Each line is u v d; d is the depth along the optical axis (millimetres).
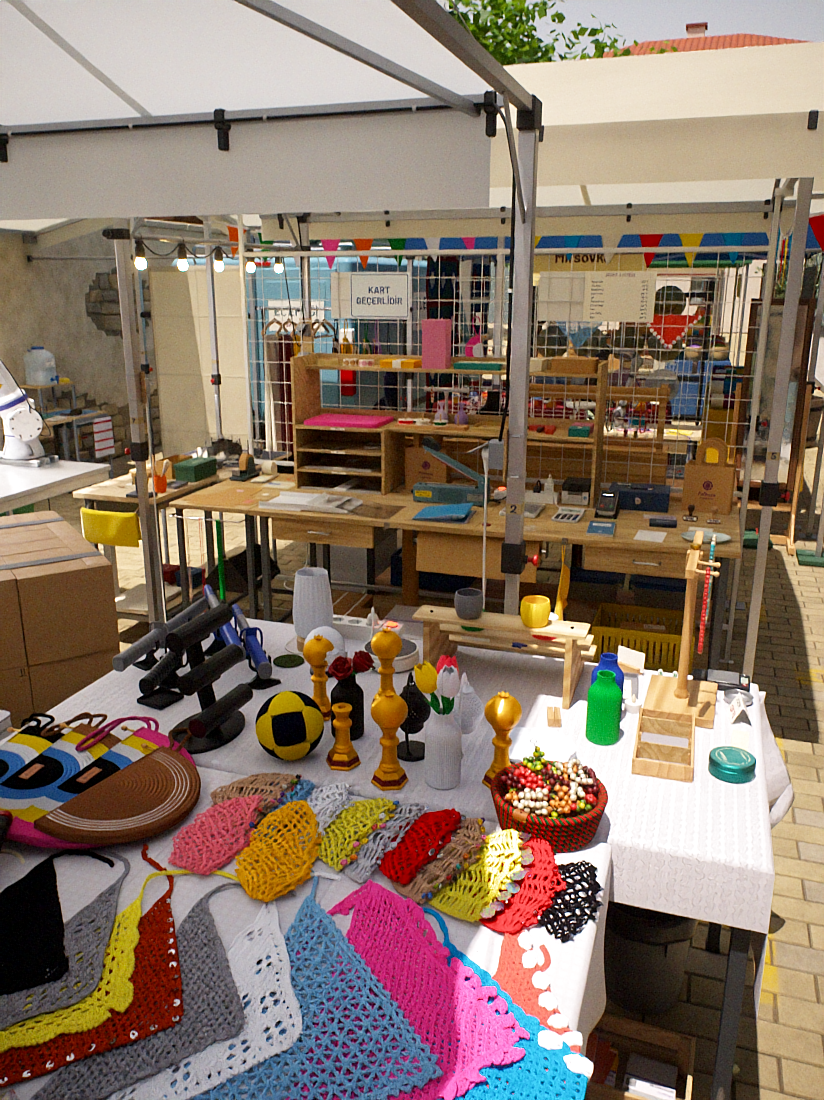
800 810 2975
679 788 1709
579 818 1482
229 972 1234
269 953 1271
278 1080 1081
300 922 1339
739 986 1580
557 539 3420
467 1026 1143
